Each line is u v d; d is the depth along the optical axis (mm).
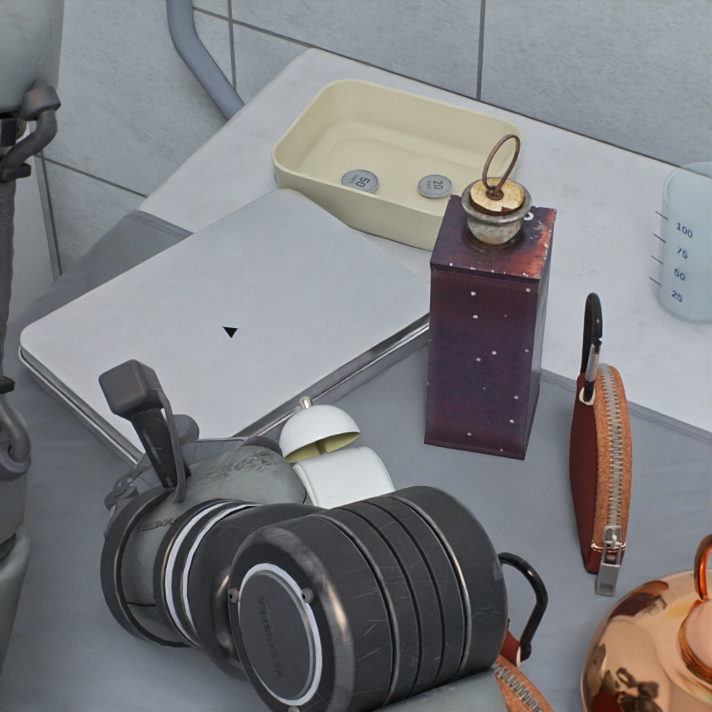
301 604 580
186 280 961
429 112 1070
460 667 606
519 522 870
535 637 820
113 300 949
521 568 662
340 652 570
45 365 913
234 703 794
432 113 1069
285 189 1017
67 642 818
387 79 1140
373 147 1085
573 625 825
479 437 895
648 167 1074
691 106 1119
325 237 986
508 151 1057
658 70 1115
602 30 1119
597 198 1053
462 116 1061
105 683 802
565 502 879
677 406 928
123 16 1335
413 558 591
